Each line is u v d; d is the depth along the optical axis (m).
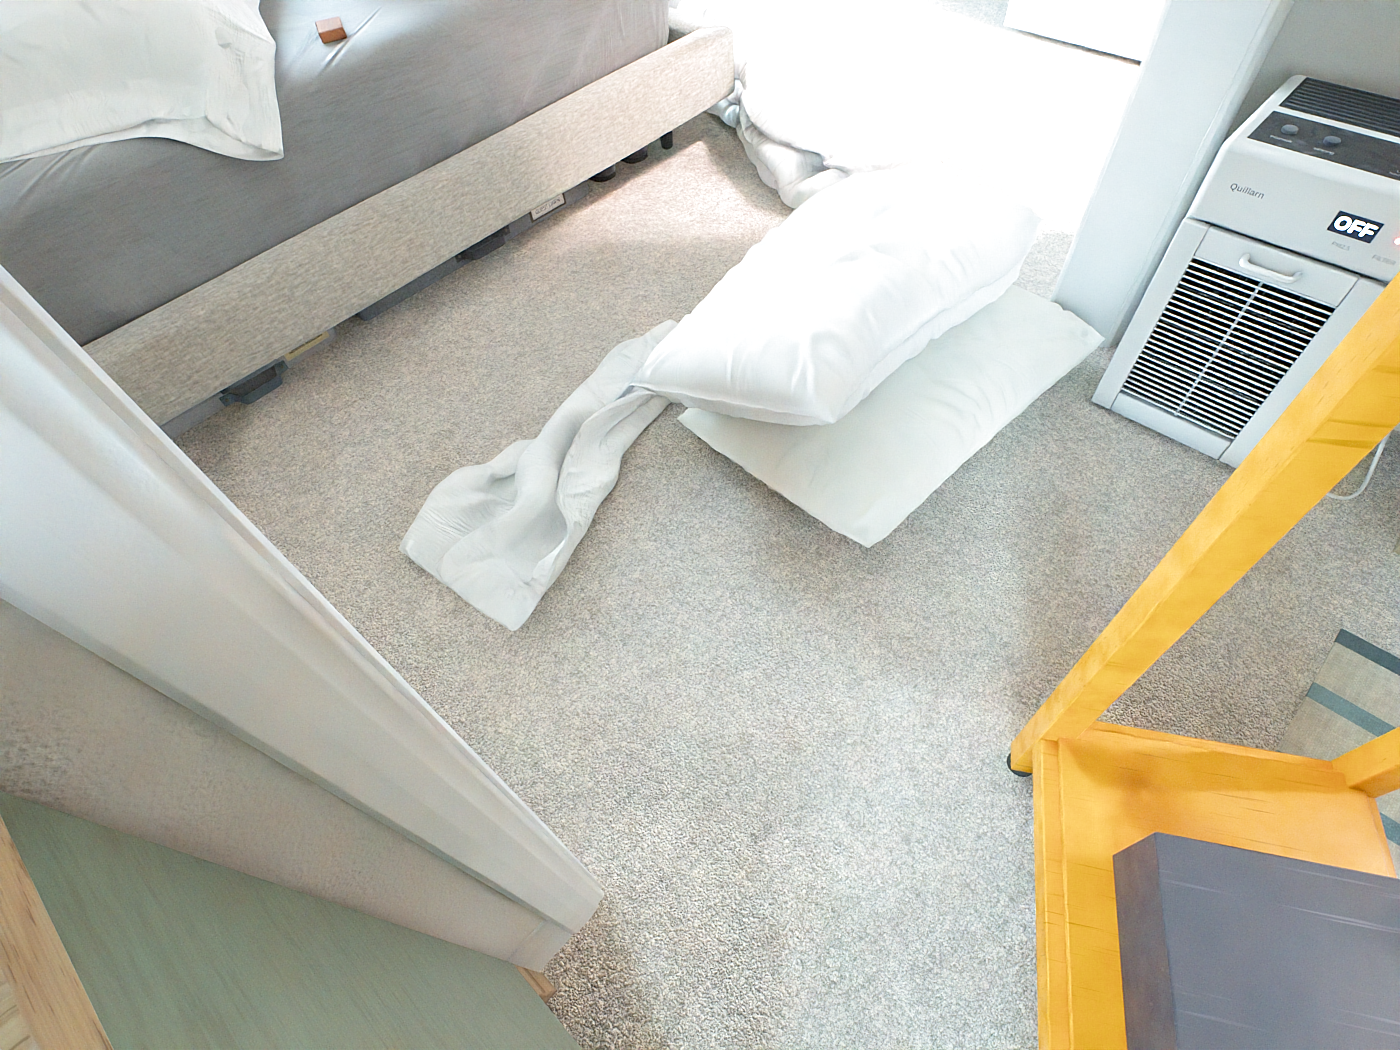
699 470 1.296
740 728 1.024
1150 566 1.130
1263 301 1.069
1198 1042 0.586
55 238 1.108
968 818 0.938
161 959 0.250
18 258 1.090
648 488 1.280
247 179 1.249
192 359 1.265
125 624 0.252
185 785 0.332
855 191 1.249
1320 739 0.961
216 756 0.336
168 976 0.246
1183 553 0.563
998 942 0.857
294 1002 0.304
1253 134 0.936
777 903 0.895
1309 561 1.118
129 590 0.247
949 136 1.882
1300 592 1.089
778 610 1.127
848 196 1.246
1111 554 1.146
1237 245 1.000
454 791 0.486
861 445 1.132
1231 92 1.032
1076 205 1.677
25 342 0.196
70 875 0.244
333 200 1.370
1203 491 1.204
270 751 0.341
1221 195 0.976
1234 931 0.628
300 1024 0.294
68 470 0.215
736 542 1.203
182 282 1.251
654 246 1.688
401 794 0.437
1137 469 1.238
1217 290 1.099
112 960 0.228
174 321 1.218
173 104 1.170
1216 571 0.544
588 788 0.989
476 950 0.717
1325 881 0.645
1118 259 1.282
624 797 0.980
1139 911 0.682
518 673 1.093
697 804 0.968
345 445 1.386
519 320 1.566
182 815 0.340
